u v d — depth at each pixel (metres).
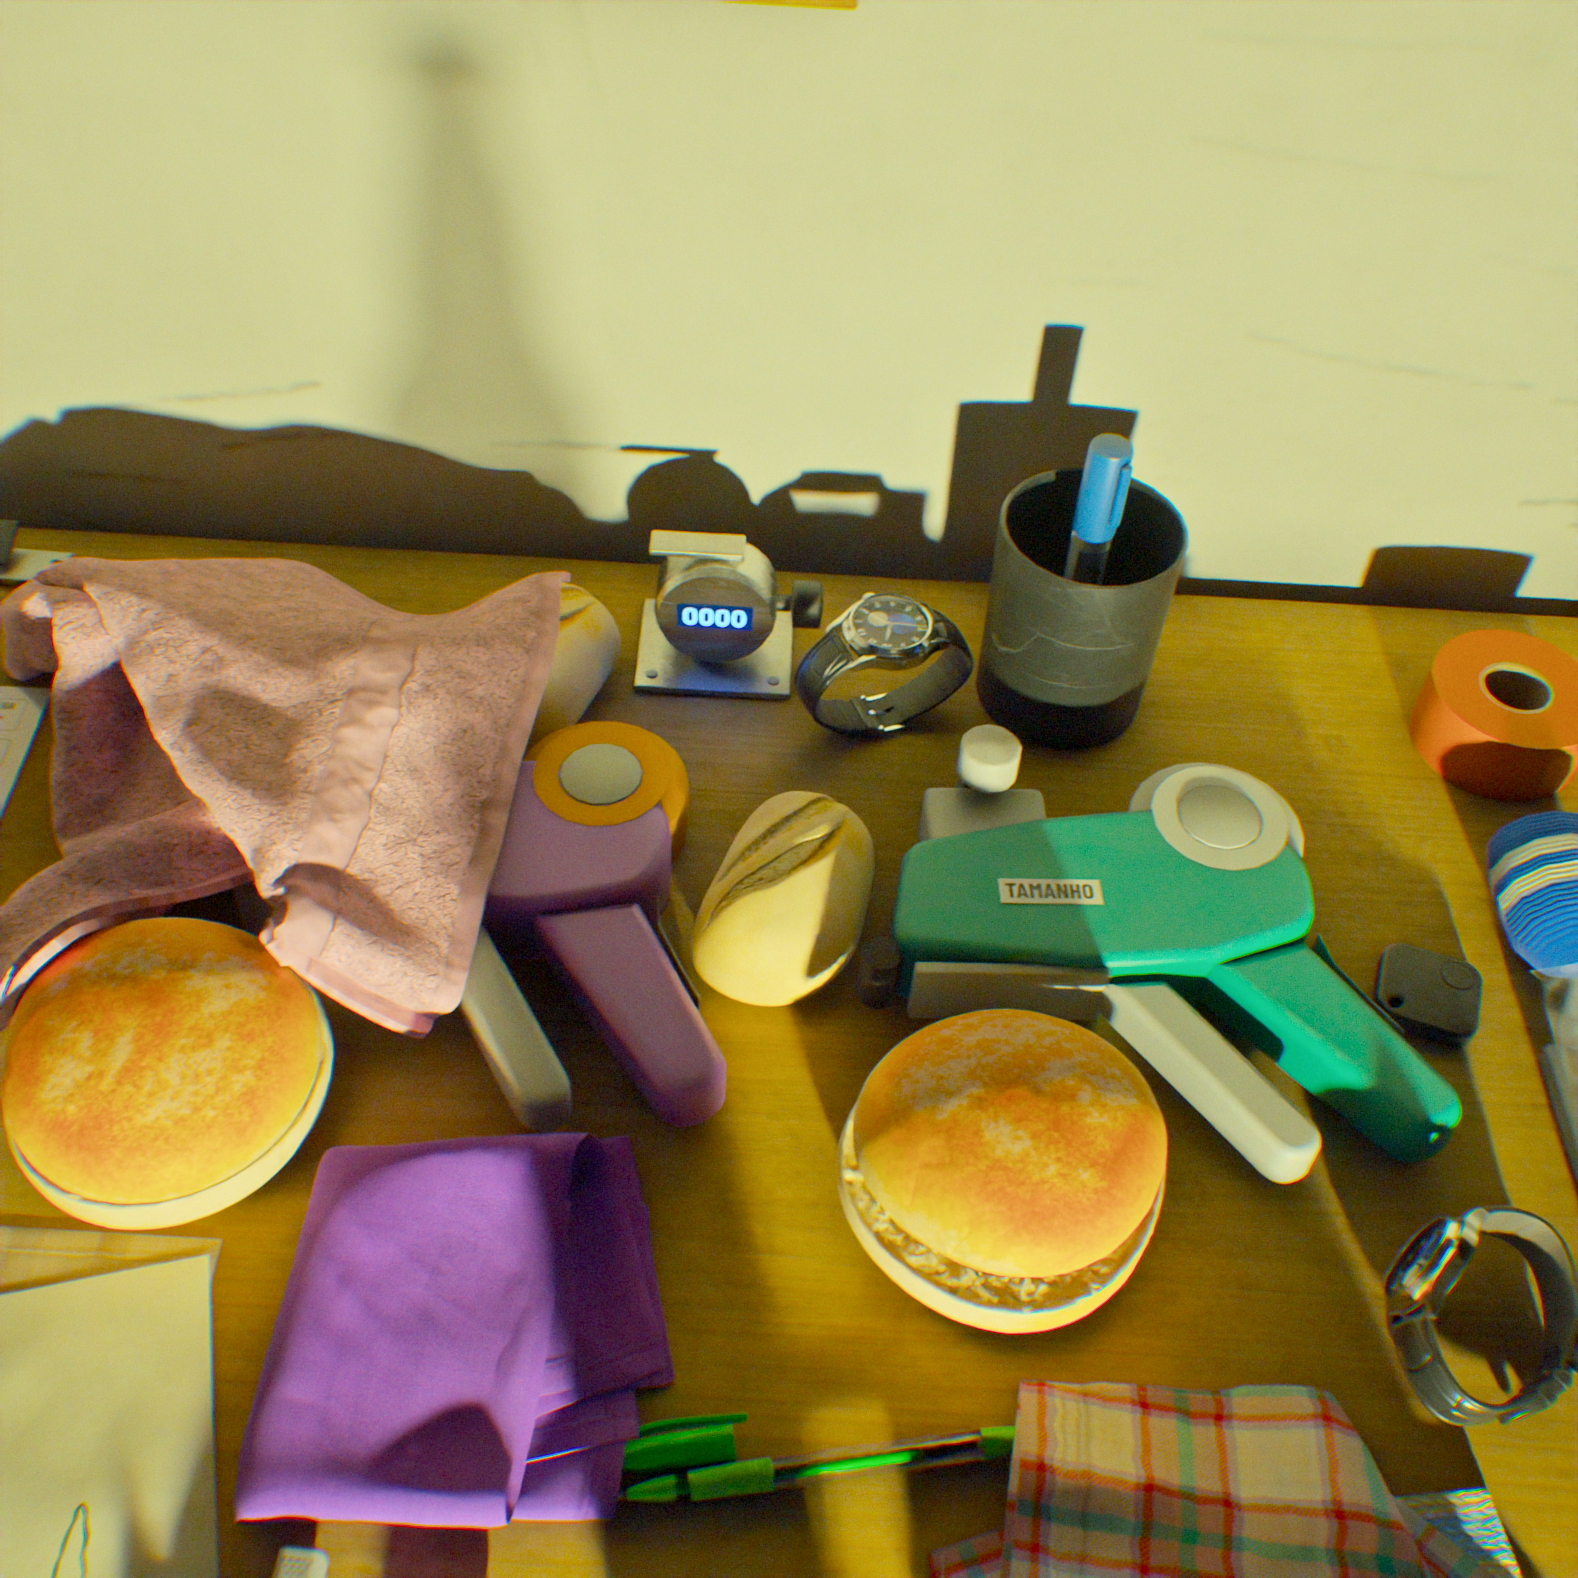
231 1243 0.609
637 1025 0.637
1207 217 0.730
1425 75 0.683
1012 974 0.660
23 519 0.872
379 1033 0.669
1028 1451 0.557
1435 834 0.762
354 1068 0.658
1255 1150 0.630
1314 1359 0.598
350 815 0.659
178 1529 0.543
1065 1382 0.589
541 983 0.688
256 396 0.813
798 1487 0.561
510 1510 0.543
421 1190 0.599
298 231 0.749
